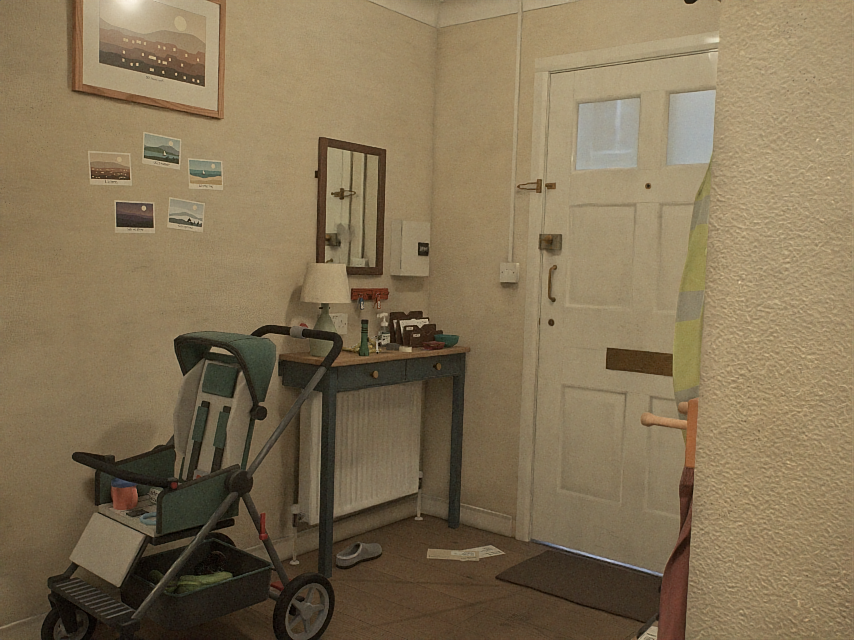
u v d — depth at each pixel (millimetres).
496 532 3764
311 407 3292
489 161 3736
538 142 3554
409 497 3968
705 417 1037
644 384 3306
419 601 2980
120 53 2628
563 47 3481
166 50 2756
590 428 3468
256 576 2557
